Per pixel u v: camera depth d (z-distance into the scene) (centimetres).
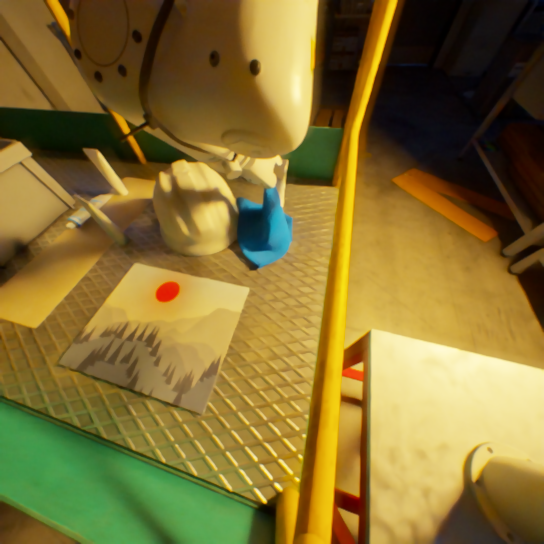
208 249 46.2
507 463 28.8
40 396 32.2
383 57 385.5
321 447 14.5
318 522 12.5
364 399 40.1
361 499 32.8
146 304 40.2
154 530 17.1
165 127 13.0
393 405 36.3
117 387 32.5
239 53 9.2
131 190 62.7
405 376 38.7
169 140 16.3
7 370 34.6
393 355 40.9
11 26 196.3
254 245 45.8
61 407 31.3
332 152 54.5
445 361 39.9
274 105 10.2
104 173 55.2
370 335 43.6
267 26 9.0
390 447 33.1
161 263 46.2
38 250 50.2
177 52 10.4
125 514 17.8
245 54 9.1
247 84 9.6
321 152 55.2
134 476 23.6
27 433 25.6
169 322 37.8
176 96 11.0
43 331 38.3
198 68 9.9
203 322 37.6
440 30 344.2
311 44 10.7
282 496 23.7
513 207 131.8
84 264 46.9
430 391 37.2
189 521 19.3
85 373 33.8
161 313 38.9
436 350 41.0
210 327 37.0
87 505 17.5
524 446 32.5
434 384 37.8
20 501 15.9
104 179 67.1
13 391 32.8
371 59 35.0
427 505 29.5
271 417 29.4
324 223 51.2
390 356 40.8
